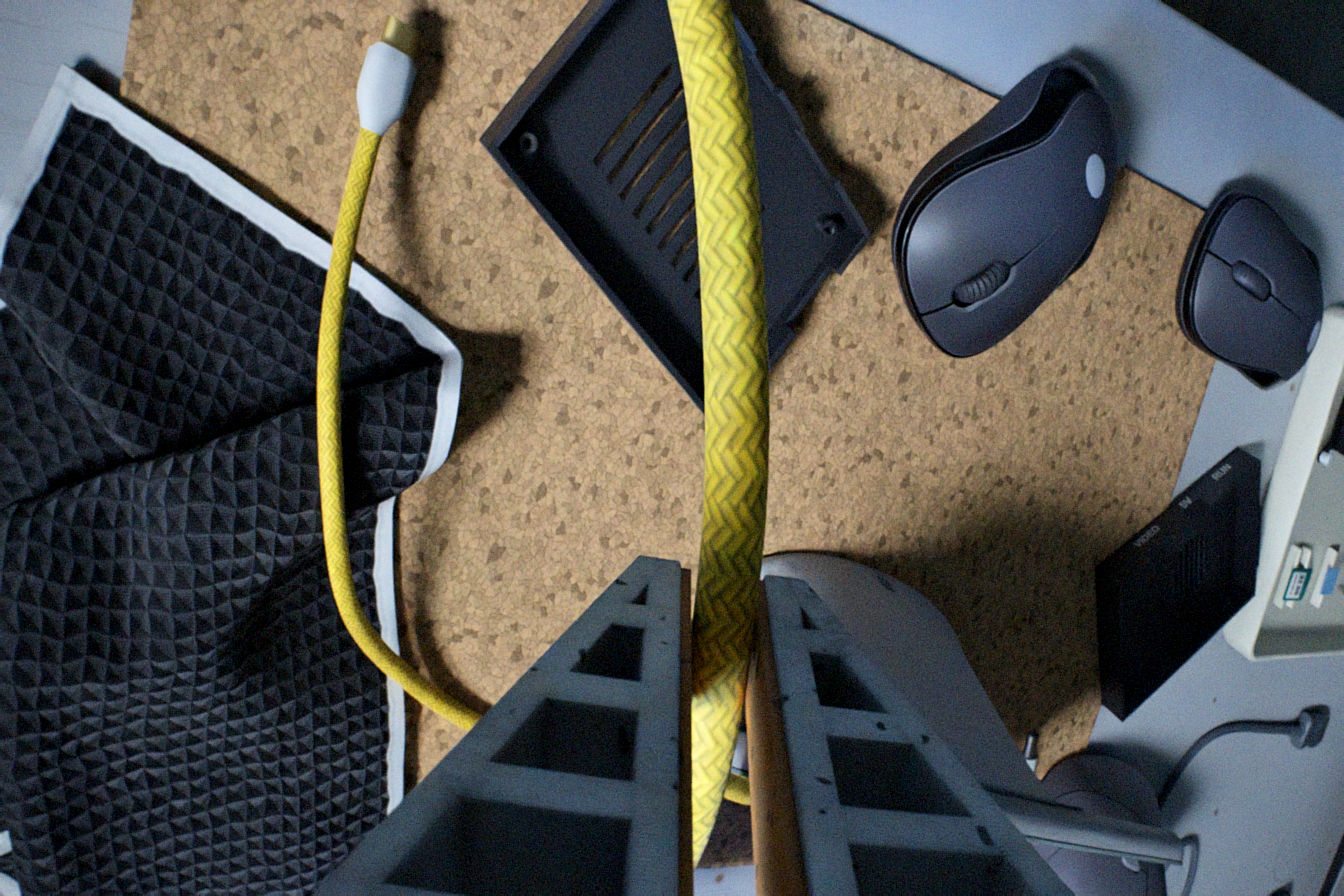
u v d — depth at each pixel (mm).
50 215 213
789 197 321
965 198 330
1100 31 375
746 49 289
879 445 376
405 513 291
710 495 88
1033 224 333
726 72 89
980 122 347
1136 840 330
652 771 68
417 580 299
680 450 333
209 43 228
